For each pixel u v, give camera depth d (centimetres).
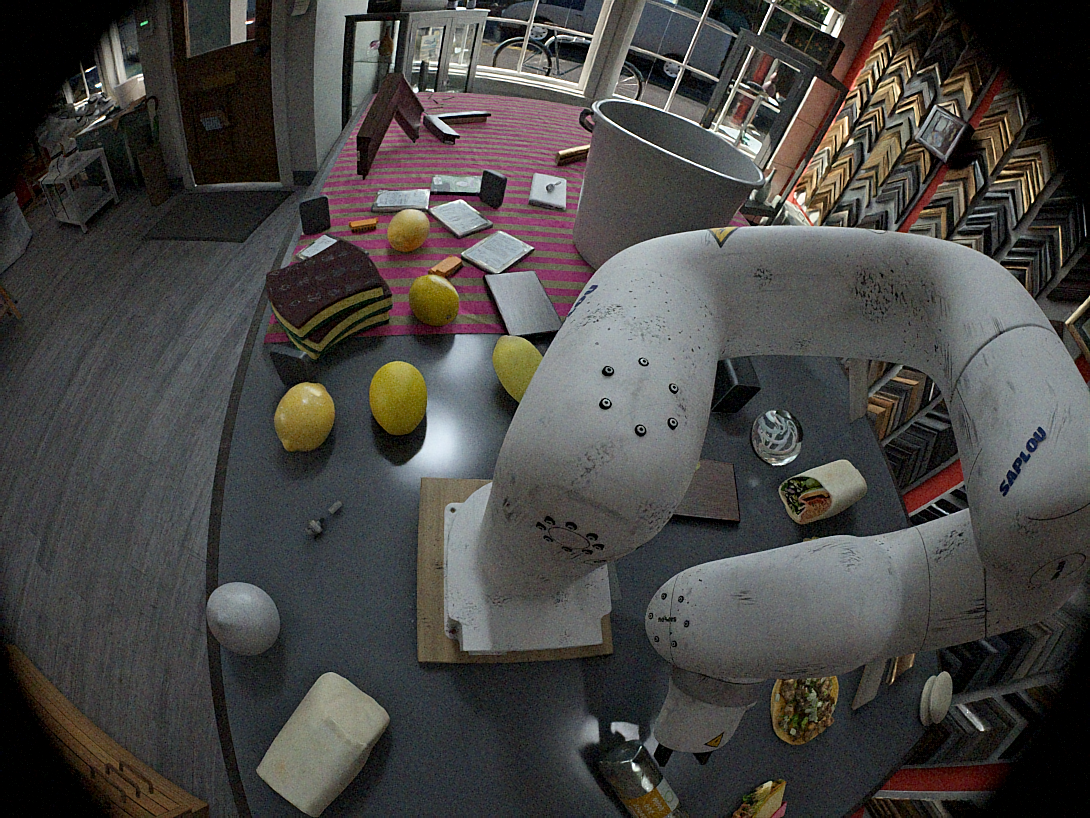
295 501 36.9
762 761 31.0
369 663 31.1
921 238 12.7
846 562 16.0
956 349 11.3
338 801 22.7
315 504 37.3
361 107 91.2
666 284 17.8
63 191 174.6
